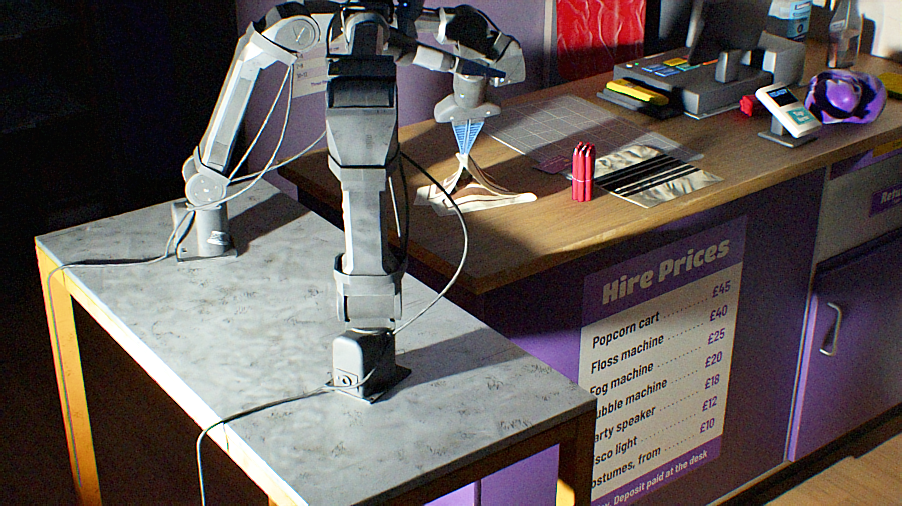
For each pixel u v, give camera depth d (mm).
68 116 4135
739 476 2809
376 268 1566
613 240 2203
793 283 2661
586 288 2242
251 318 1832
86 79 4162
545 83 4121
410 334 1791
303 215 2153
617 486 2525
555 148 2527
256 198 2217
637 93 2730
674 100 2731
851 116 2672
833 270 2717
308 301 1878
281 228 2106
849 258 2766
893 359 3023
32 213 3845
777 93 2571
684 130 2625
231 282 1932
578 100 2784
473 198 2280
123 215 2151
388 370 1659
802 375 2806
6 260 3849
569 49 3823
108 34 3998
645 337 2404
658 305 2393
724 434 2707
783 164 2460
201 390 1659
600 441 2434
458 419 1599
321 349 1753
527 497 2355
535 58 4069
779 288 2634
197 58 4724
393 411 1615
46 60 4357
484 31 1958
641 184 2364
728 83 2737
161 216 2148
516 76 2005
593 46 3744
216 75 4800
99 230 2097
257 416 1604
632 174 2402
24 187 3848
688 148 2529
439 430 1577
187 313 1844
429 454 1531
